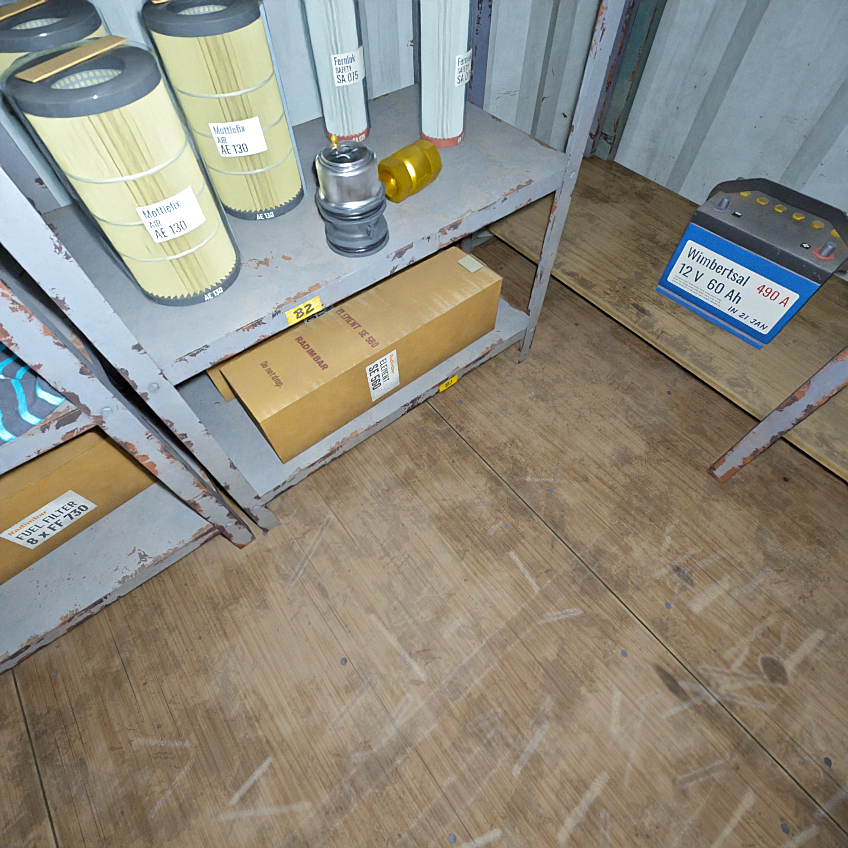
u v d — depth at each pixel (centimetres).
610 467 100.9
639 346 120.2
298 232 66.3
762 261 85.9
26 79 38.6
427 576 88.4
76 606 73.6
